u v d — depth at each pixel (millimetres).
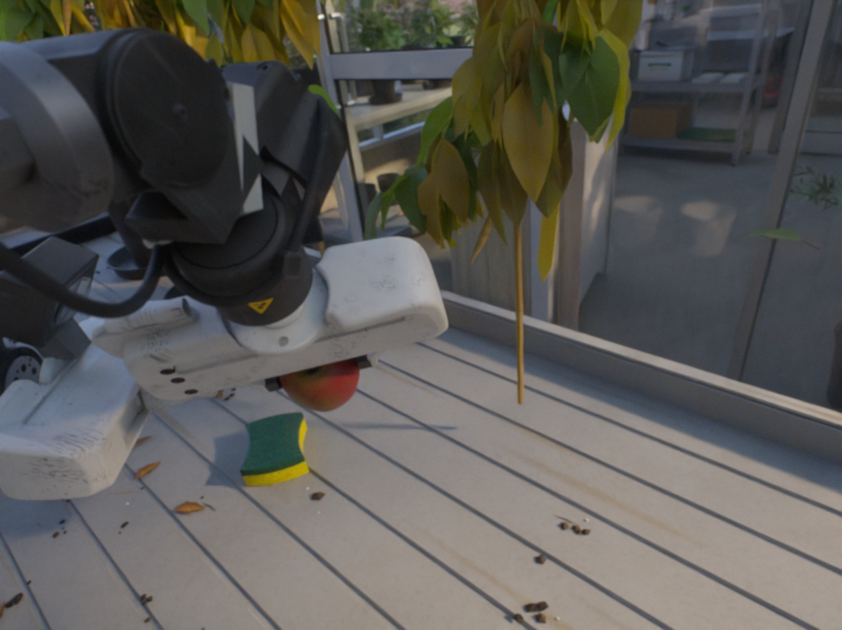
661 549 483
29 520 591
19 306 330
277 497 581
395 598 468
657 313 2182
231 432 681
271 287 244
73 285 353
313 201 249
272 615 467
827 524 483
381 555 506
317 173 250
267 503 575
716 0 5080
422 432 643
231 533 547
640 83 3789
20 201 164
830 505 499
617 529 506
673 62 3653
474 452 611
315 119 268
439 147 413
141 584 507
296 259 244
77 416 337
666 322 2120
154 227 221
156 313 291
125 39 170
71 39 178
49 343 366
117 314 186
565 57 360
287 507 568
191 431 692
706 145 3676
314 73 2422
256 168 231
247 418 702
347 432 659
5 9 879
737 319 2084
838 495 508
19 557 550
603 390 673
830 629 409
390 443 633
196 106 195
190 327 305
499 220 412
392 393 714
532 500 541
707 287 2314
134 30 178
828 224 2711
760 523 491
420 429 648
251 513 566
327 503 566
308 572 499
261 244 241
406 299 307
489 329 791
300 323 312
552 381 699
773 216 1285
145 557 533
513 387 697
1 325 335
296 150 258
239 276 238
